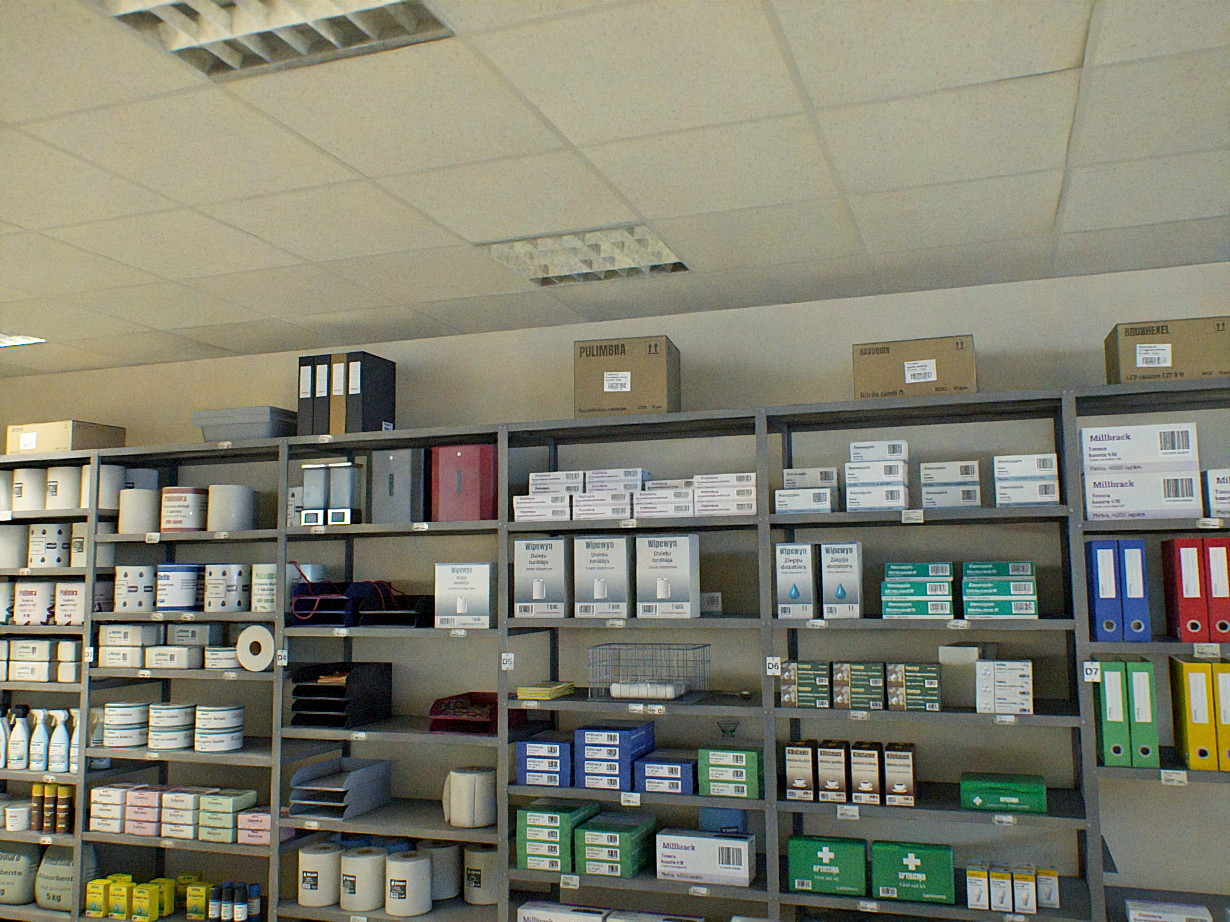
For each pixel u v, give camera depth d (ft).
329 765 14.799
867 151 8.973
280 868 15.656
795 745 11.888
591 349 13.202
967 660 11.761
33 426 16.093
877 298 13.586
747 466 13.931
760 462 12.210
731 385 14.111
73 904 14.812
